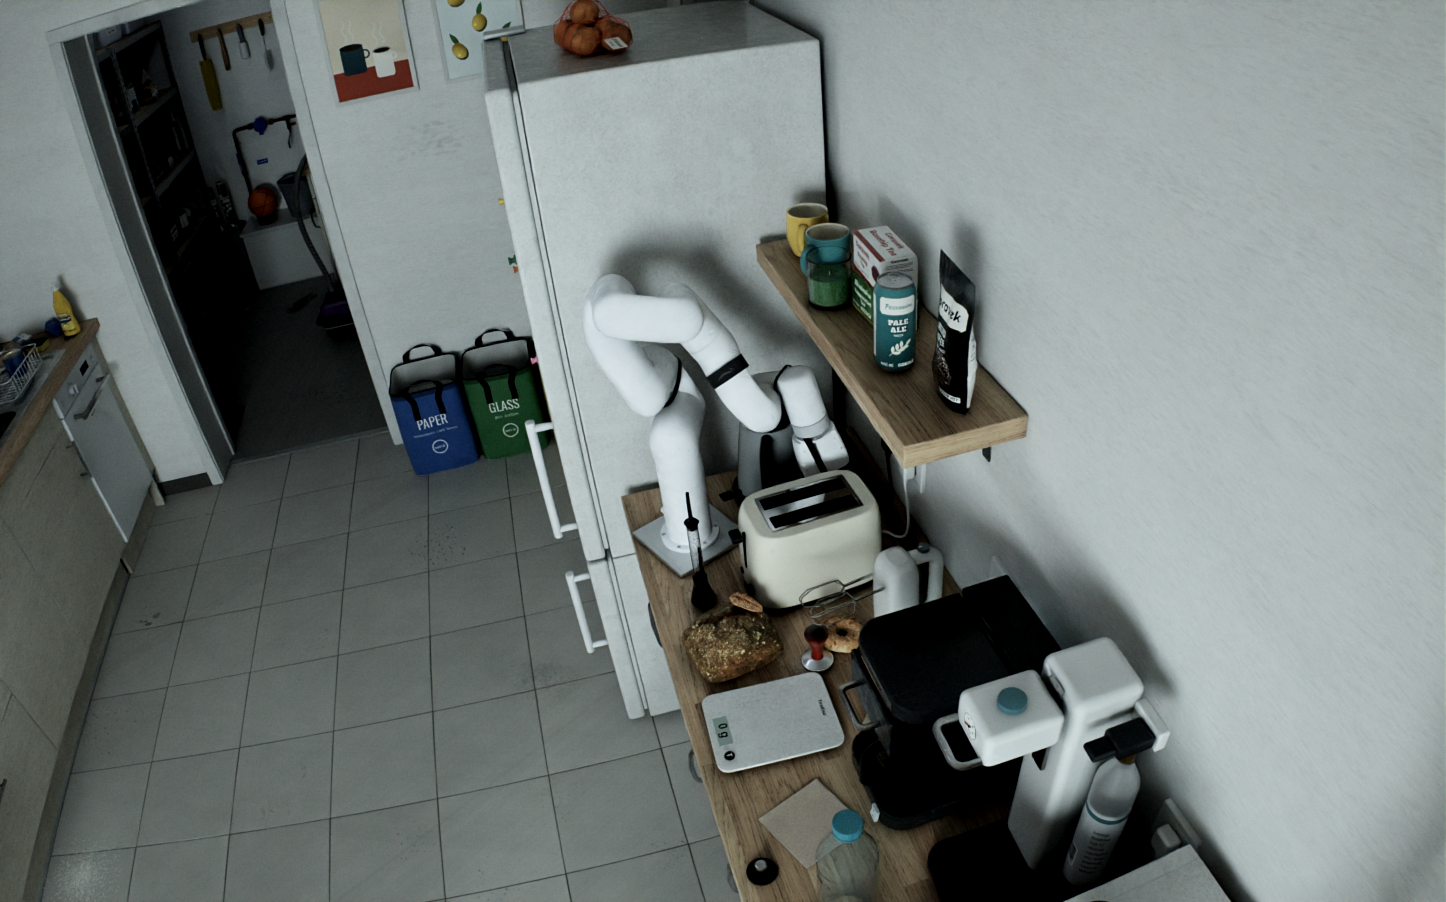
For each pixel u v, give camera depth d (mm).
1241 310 842
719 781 1456
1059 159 1102
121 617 3016
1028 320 1274
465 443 3678
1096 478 1179
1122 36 918
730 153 1814
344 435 3991
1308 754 831
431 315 3670
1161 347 985
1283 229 760
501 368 3848
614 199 1792
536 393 3688
